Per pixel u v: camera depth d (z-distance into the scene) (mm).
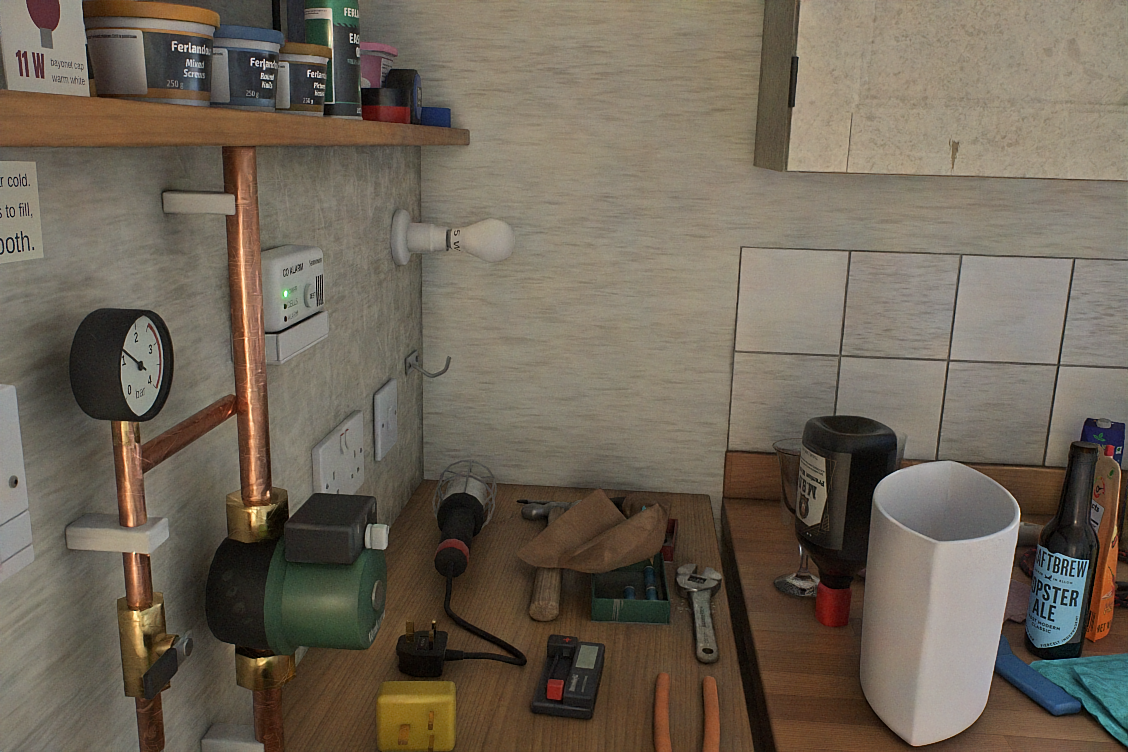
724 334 1398
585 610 1081
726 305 1388
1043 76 993
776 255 1358
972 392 1379
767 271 1364
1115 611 1112
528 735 851
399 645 946
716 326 1396
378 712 811
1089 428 1284
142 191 619
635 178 1358
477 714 880
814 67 1002
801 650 1007
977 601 814
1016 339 1357
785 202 1348
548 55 1329
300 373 924
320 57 804
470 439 1469
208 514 737
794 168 1027
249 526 683
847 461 984
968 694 844
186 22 579
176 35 577
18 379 504
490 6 1321
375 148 1144
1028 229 1328
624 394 1432
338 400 1046
